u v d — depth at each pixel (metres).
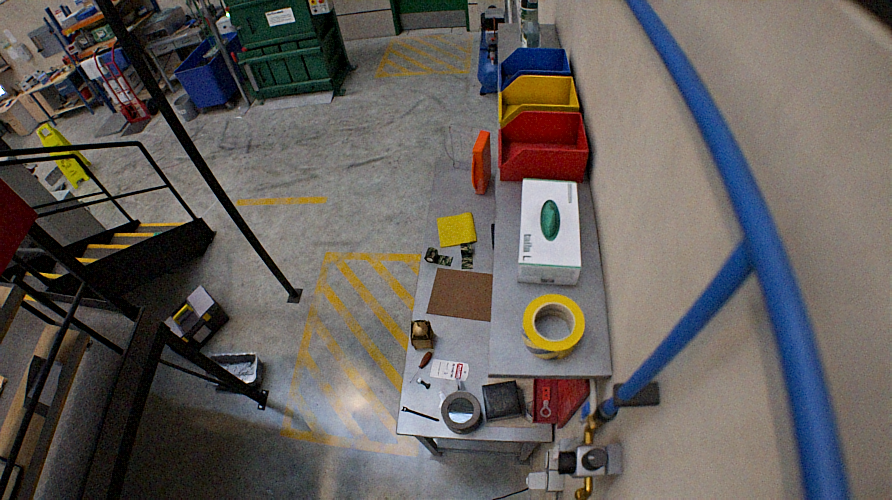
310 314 2.818
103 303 1.522
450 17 4.968
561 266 0.807
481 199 2.073
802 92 0.214
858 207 0.171
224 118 4.445
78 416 1.284
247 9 3.426
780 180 0.252
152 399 2.495
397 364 2.562
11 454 0.801
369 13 4.827
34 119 5.728
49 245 1.009
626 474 0.577
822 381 0.152
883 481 0.130
